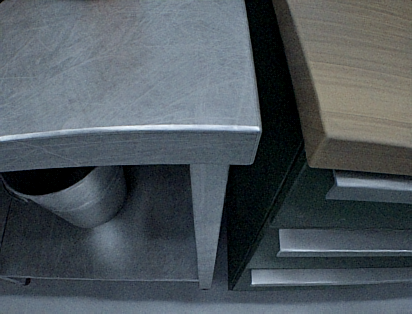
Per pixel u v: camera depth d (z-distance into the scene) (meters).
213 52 0.186
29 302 0.964
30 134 0.163
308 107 0.193
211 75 0.178
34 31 0.198
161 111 0.168
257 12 0.399
